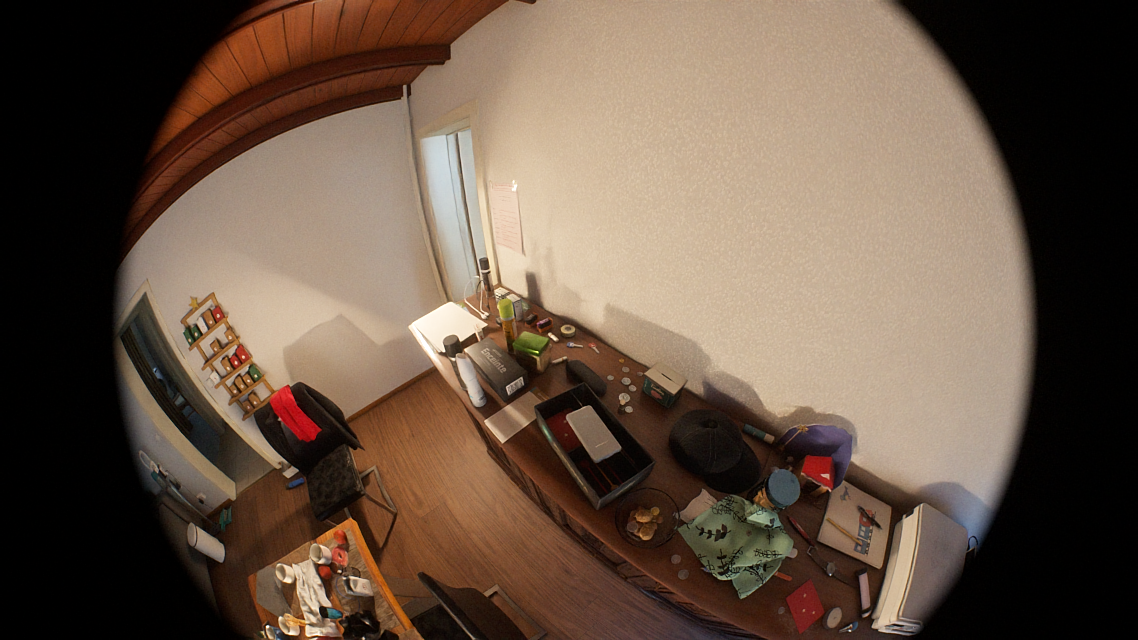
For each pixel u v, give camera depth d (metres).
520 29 0.521
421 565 1.088
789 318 0.487
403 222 1.705
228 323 0.831
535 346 0.801
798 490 0.394
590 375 0.793
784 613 0.231
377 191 1.447
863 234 0.296
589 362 0.890
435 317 1.086
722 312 0.611
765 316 0.530
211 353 0.724
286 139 0.758
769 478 0.435
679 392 0.726
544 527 1.394
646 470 0.516
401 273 1.868
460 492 1.549
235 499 0.808
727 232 0.513
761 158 0.382
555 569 1.174
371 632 0.327
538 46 0.533
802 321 0.465
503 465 1.418
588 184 0.711
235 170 0.545
